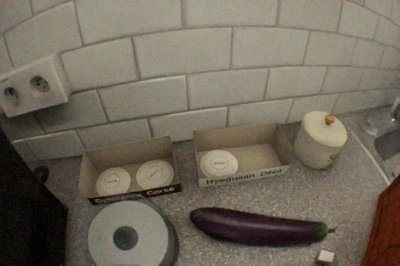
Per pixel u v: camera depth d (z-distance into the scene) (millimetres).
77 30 234
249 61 331
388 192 258
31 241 158
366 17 292
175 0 242
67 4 202
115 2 224
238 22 281
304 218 290
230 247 266
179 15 259
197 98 362
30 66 212
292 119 455
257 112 415
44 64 219
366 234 241
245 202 323
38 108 259
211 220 255
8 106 235
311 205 307
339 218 279
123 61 286
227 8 263
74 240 258
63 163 379
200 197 333
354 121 465
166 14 254
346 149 396
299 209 304
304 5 272
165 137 360
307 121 353
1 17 159
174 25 267
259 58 331
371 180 325
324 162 346
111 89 312
